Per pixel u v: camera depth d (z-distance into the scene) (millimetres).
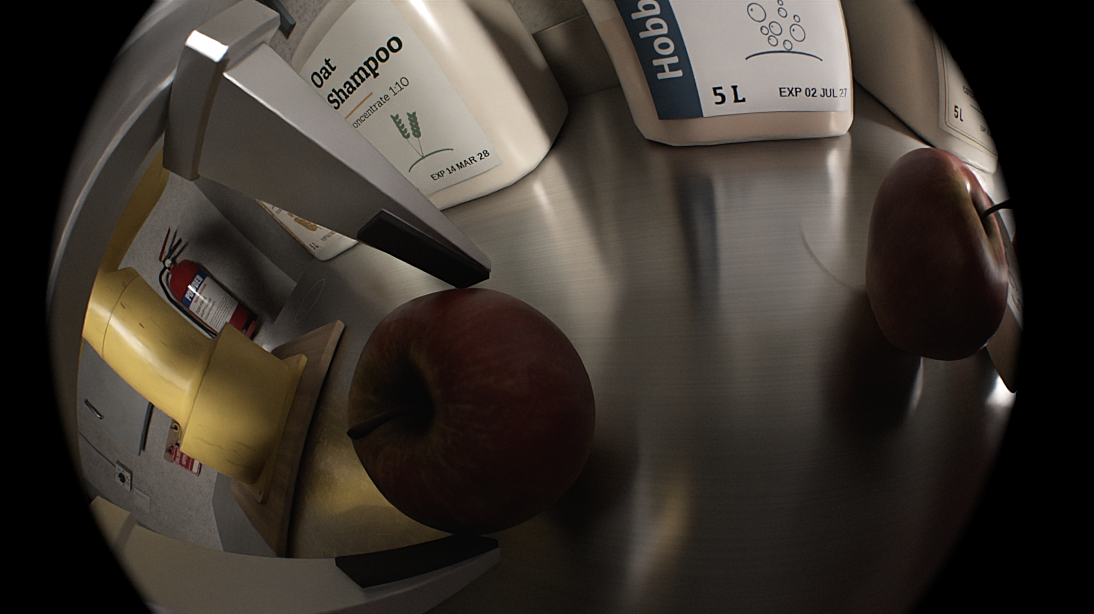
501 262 164
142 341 78
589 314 118
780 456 59
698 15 80
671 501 68
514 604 65
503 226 185
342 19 101
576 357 65
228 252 753
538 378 51
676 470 73
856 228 75
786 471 56
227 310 661
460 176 205
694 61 102
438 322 55
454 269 70
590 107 253
